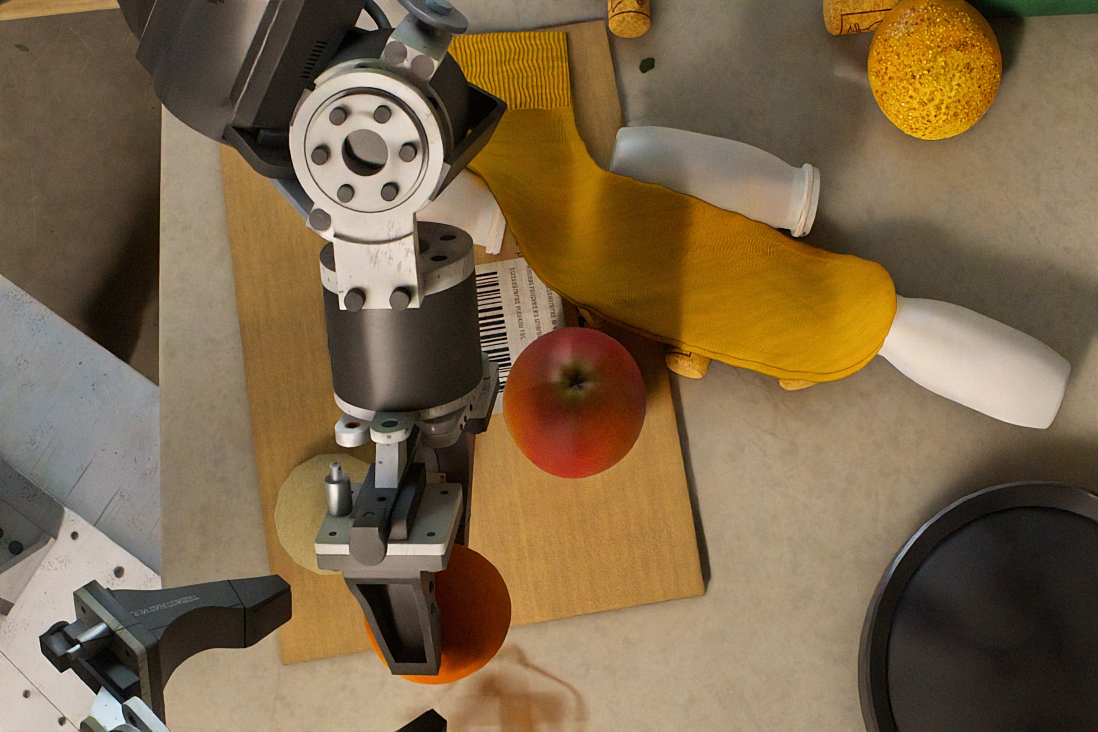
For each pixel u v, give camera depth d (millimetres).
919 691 823
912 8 846
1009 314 864
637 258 833
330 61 577
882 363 860
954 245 869
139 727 604
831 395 858
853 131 876
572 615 838
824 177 873
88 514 1279
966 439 855
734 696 838
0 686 1252
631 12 860
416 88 550
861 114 878
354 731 834
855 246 868
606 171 834
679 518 844
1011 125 878
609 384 785
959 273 867
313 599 838
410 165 557
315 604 838
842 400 857
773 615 843
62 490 1281
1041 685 824
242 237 862
